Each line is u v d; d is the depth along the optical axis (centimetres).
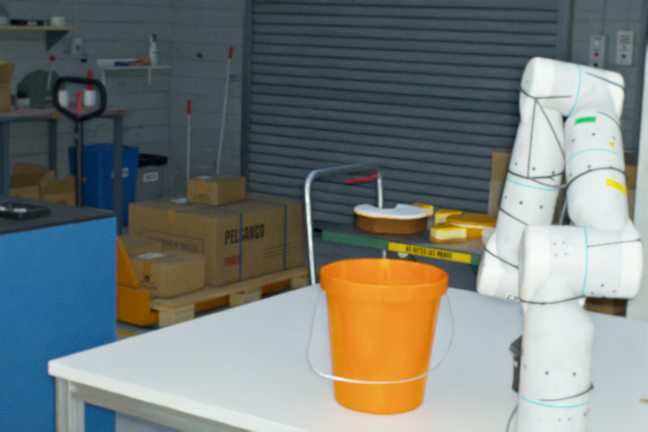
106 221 329.3
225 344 283.9
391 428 229.0
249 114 866.8
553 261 198.2
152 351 275.8
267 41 849.0
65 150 834.4
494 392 253.7
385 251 442.1
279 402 242.3
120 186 783.6
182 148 915.0
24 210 326.8
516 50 736.5
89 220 324.2
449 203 777.2
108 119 865.2
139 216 620.6
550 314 199.8
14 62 787.3
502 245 230.7
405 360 233.9
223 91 884.4
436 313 237.4
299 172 845.8
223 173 893.9
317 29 822.3
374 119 803.5
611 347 292.8
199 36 891.9
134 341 283.7
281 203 641.8
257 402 241.8
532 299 201.9
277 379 257.7
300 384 254.7
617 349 291.2
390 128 797.3
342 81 815.6
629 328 312.2
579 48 717.6
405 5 779.9
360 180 436.2
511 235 229.5
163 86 908.8
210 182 623.3
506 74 742.5
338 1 809.5
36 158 813.4
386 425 230.6
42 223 311.6
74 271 321.6
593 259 197.8
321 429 227.1
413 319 231.9
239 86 875.0
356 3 801.5
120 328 566.0
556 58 718.7
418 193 791.8
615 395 254.3
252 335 292.8
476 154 761.7
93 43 843.6
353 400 237.1
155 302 564.0
